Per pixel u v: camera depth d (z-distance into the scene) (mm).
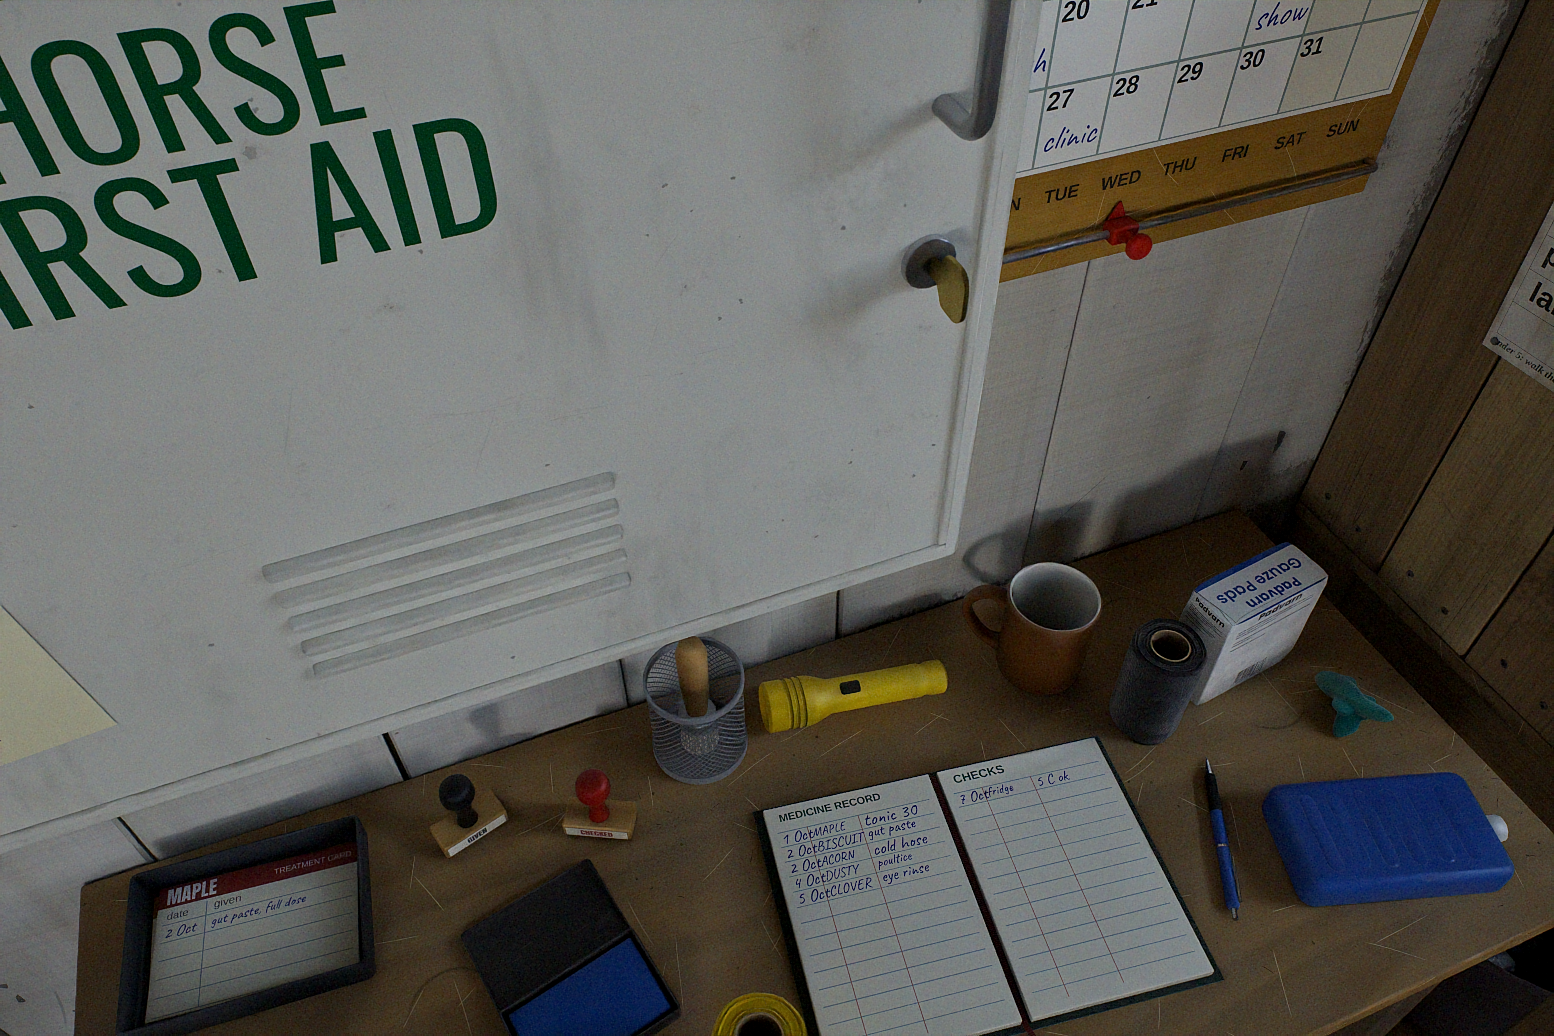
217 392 400
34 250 345
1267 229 886
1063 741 962
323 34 335
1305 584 933
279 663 501
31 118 321
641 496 514
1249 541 1121
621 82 378
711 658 998
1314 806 877
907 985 810
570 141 386
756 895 870
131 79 324
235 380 400
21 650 443
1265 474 1136
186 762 521
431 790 940
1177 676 889
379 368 418
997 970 817
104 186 340
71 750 490
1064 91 709
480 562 505
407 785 943
